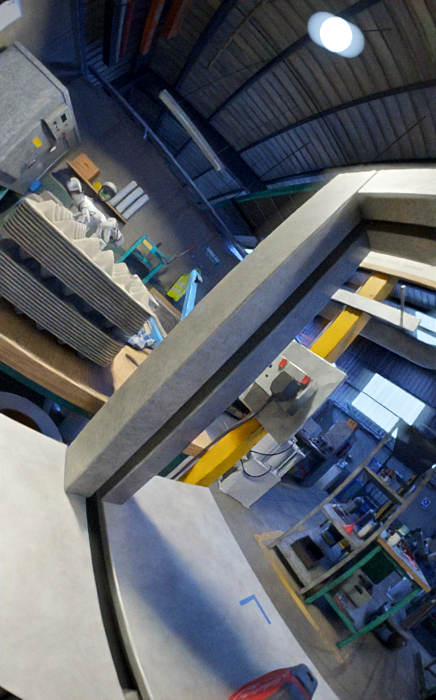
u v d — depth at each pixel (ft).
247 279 0.754
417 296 14.865
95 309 1.210
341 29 2.144
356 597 3.982
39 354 0.961
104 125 7.102
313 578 4.616
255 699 0.218
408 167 7.181
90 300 1.107
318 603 4.083
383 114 5.683
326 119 7.751
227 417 16.125
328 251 0.754
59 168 7.180
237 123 11.408
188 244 11.627
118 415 0.740
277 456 6.976
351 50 3.894
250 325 0.738
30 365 0.905
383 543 3.885
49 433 2.190
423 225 0.604
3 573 0.286
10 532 0.397
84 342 1.185
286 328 0.819
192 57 6.558
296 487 13.959
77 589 0.405
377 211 0.676
